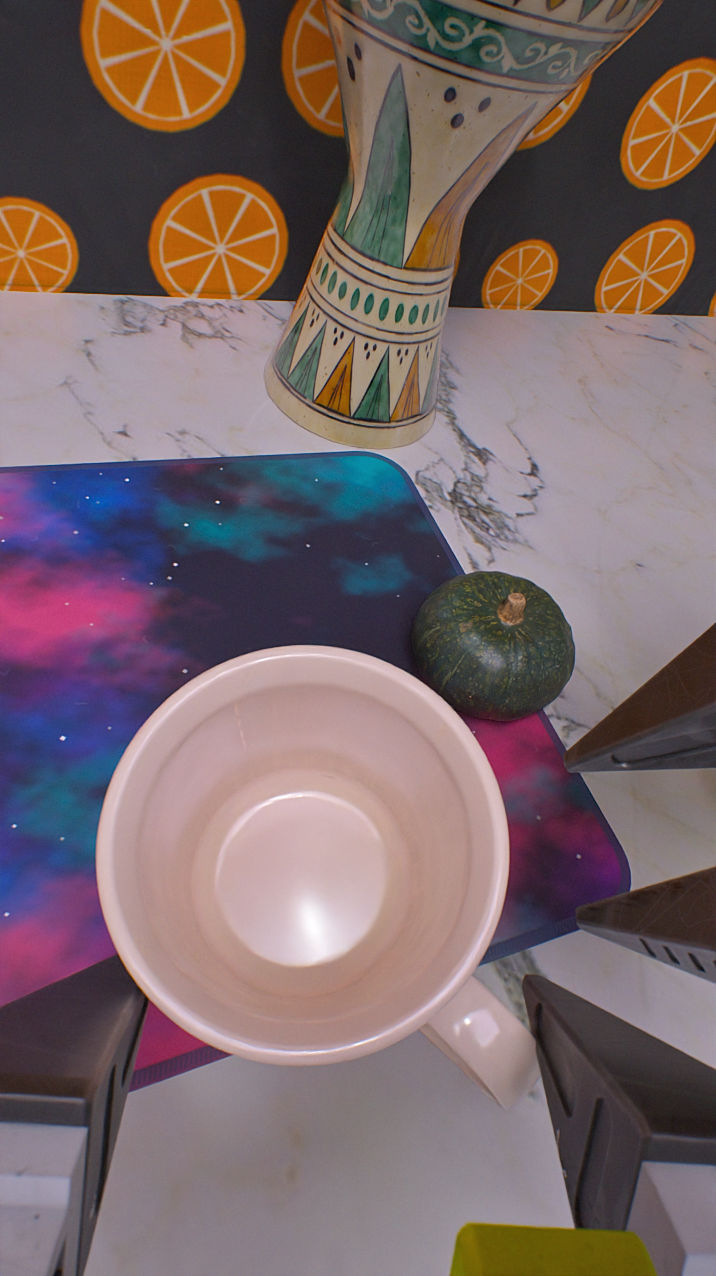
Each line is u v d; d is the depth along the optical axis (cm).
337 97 47.6
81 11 40.2
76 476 40.9
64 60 41.5
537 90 34.5
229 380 49.5
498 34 31.4
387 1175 25.8
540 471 51.9
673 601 47.2
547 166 56.0
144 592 37.4
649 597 46.9
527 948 31.7
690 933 14.7
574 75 34.6
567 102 53.0
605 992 31.4
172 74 43.7
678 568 49.3
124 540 39.1
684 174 60.7
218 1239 23.8
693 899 15.0
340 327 44.7
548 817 35.4
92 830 30.0
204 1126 25.4
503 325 62.7
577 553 47.7
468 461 50.6
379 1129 26.6
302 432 48.2
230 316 53.8
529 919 32.2
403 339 44.9
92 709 33.0
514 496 49.6
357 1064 27.6
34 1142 10.6
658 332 68.9
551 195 57.9
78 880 28.8
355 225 41.7
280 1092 26.5
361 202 41.0
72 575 37.0
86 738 32.2
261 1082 26.5
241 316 54.2
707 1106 12.6
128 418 45.0
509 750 37.2
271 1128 25.8
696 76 54.9
